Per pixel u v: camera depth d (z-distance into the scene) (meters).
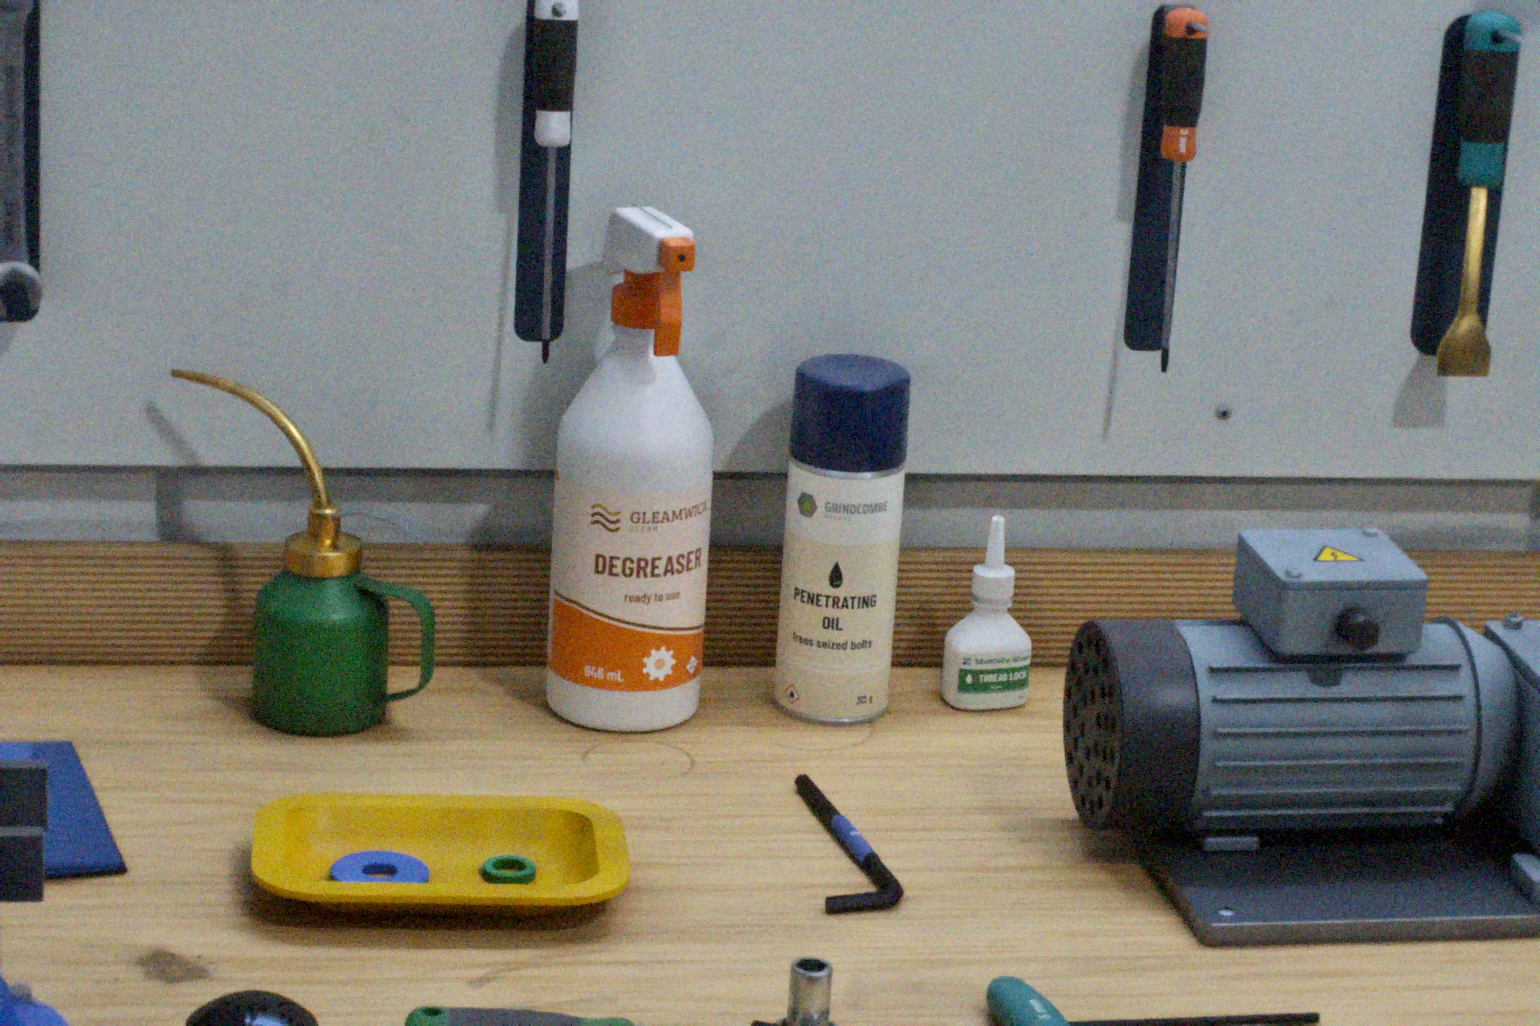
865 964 1.894
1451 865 2.022
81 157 2.112
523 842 1.987
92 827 1.983
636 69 2.143
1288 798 2.005
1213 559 2.293
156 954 1.856
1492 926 1.963
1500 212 2.245
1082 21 2.172
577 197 2.161
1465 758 2.004
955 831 2.057
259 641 2.128
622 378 2.115
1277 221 2.227
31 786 1.655
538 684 2.224
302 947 1.874
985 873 2.007
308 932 1.890
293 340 2.163
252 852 1.918
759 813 2.064
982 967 1.898
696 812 2.061
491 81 2.133
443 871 1.959
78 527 2.203
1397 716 1.999
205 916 1.901
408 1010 1.816
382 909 1.905
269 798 2.044
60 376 2.150
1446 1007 1.885
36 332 2.140
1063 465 2.255
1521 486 2.330
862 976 1.881
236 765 2.084
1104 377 2.242
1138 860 2.034
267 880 1.887
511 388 2.191
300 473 2.214
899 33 2.158
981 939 1.929
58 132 2.106
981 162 2.189
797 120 2.166
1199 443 2.264
